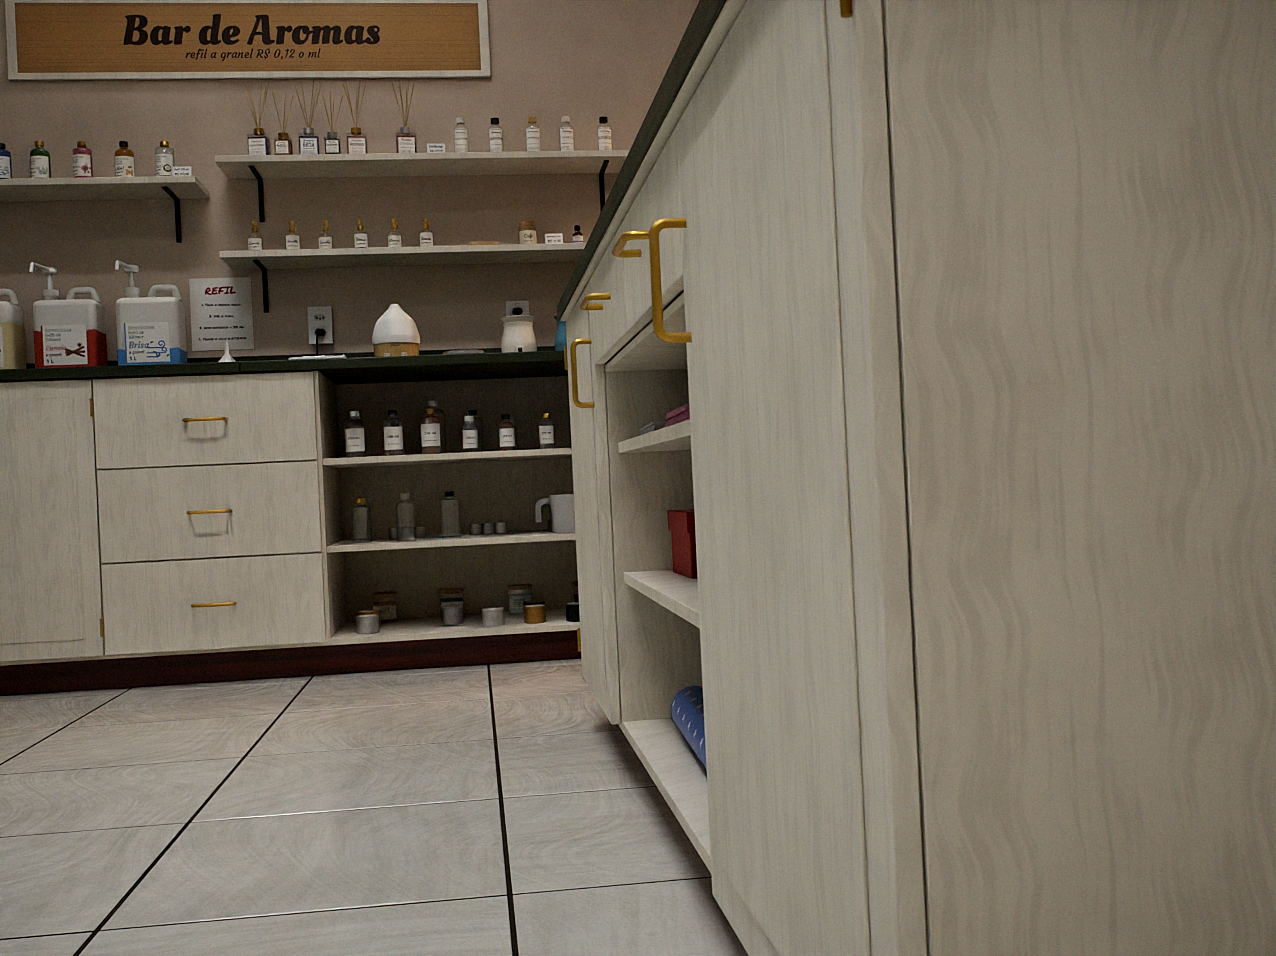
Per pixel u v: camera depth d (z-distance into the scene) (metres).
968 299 0.683
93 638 3.470
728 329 1.023
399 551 4.066
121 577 3.481
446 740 2.587
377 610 3.822
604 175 4.179
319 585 3.547
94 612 3.471
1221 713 0.700
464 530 4.093
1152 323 0.697
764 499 0.925
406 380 4.021
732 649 1.068
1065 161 0.691
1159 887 0.694
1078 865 0.689
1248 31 0.705
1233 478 0.702
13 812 2.143
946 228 0.682
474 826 1.916
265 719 2.933
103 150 3.981
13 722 3.057
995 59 0.686
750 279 0.937
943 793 0.679
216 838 1.916
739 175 0.957
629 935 1.424
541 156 3.939
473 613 4.094
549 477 4.129
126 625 3.481
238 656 3.584
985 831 0.682
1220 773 0.699
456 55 4.105
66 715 3.123
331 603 3.635
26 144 3.952
